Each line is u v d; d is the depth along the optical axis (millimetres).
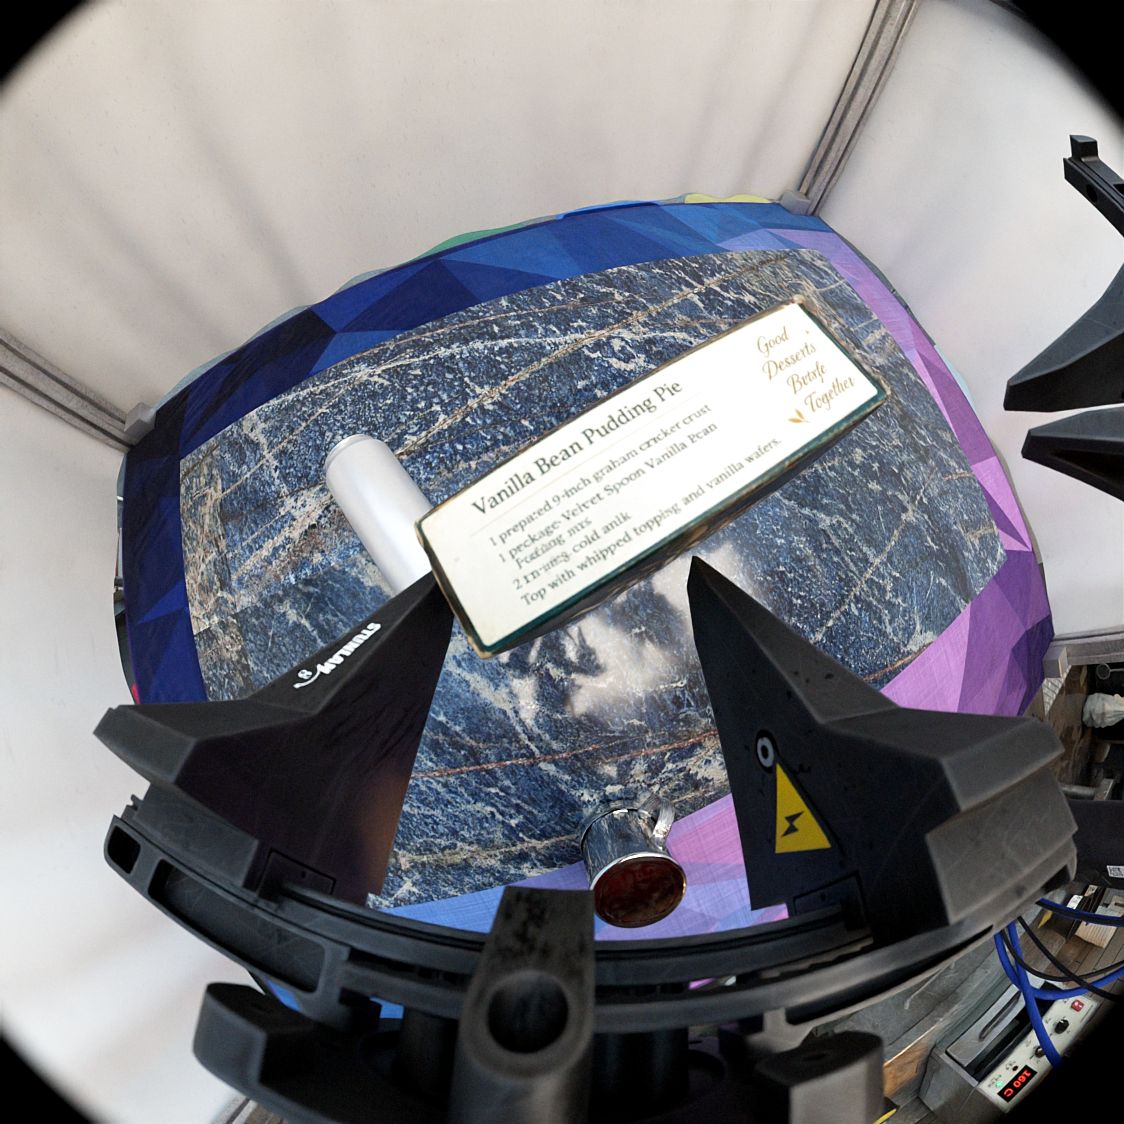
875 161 288
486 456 361
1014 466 342
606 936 264
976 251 237
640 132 338
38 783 134
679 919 266
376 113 220
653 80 254
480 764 305
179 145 138
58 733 185
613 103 285
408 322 403
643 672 318
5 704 129
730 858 278
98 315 232
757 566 334
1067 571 267
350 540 348
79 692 238
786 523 342
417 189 338
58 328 190
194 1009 129
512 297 405
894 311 413
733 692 72
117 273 211
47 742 166
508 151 327
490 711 314
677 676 316
